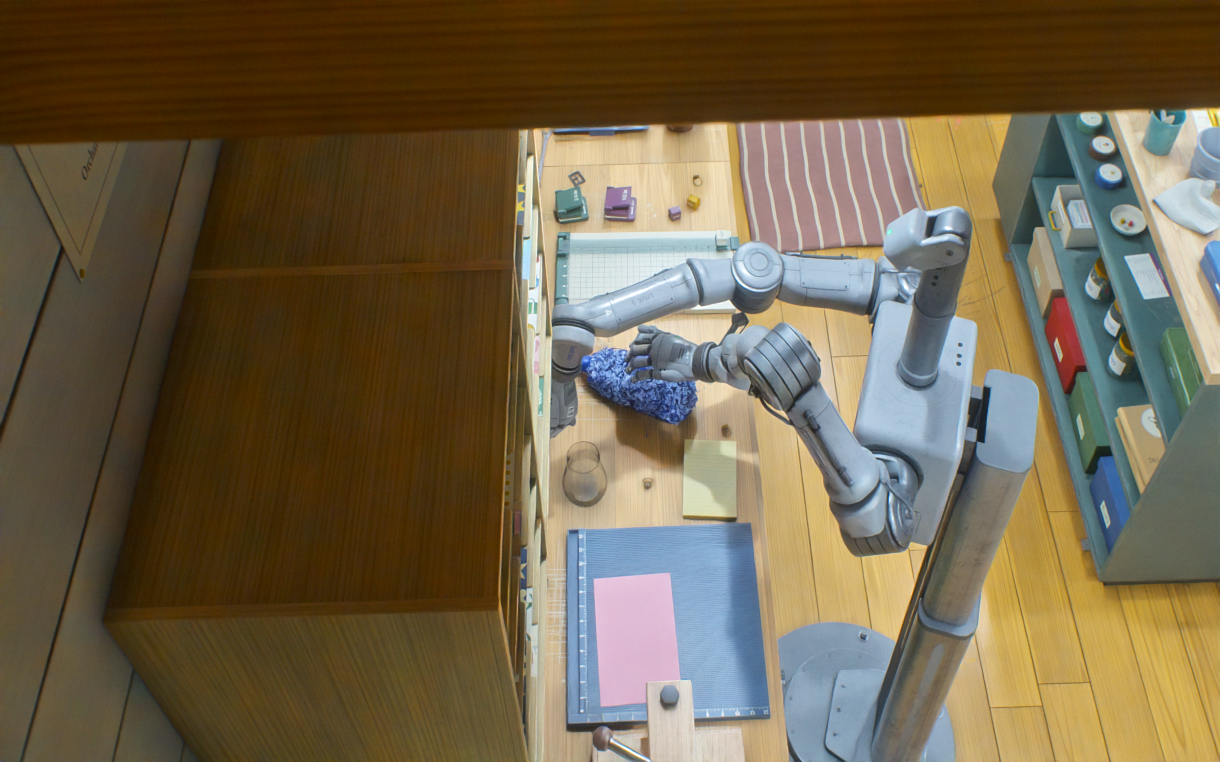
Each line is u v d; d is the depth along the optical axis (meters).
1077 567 3.123
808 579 3.115
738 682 1.978
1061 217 3.273
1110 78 0.373
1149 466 2.802
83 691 0.917
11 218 0.826
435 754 1.154
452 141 1.259
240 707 1.068
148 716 1.040
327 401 1.070
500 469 1.026
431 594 0.960
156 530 0.997
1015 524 3.199
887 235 1.677
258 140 1.265
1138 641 3.004
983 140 4.041
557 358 1.973
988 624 3.036
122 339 1.003
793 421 1.696
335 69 0.363
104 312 0.970
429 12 0.350
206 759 1.149
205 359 1.099
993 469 1.833
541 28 0.354
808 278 2.013
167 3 0.345
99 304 0.961
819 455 1.708
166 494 1.017
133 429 1.022
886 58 0.365
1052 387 3.314
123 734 0.988
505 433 1.047
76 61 0.359
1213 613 3.043
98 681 0.943
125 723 0.993
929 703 2.383
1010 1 0.351
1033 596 3.078
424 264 1.161
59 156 0.894
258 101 0.372
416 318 1.123
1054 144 3.337
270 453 1.039
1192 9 0.355
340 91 0.370
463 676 1.033
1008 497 1.871
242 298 1.140
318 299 1.138
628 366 2.145
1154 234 2.599
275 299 1.139
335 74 0.365
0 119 0.374
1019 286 3.546
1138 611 3.050
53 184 0.884
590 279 2.476
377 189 1.220
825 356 3.530
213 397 1.074
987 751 2.850
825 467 1.717
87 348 0.937
